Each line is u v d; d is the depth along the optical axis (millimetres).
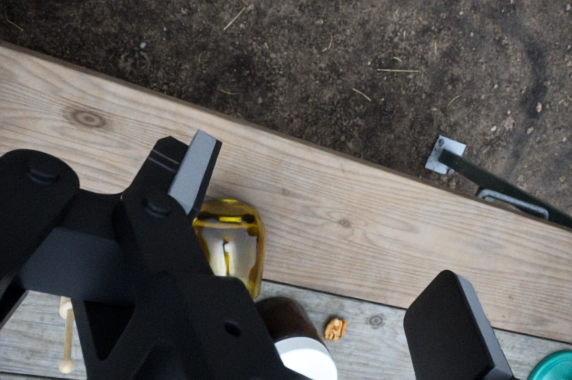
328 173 585
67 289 93
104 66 1236
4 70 458
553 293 758
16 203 77
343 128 1469
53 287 92
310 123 1435
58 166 86
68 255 88
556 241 723
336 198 599
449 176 1628
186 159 116
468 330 130
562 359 800
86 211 92
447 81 1512
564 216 1160
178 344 71
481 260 696
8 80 462
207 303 74
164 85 1289
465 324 132
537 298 752
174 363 81
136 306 81
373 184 607
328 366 555
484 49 1510
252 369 69
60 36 1187
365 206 614
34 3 1151
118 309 98
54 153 494
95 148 503
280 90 1377
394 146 1535
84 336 93
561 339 798
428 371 136
